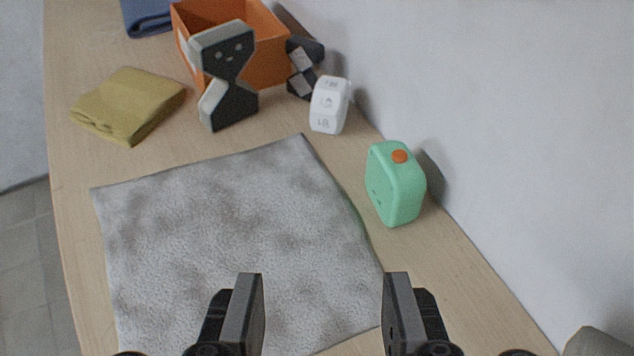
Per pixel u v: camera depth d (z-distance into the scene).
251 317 0.124
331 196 0.613
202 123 0.709
